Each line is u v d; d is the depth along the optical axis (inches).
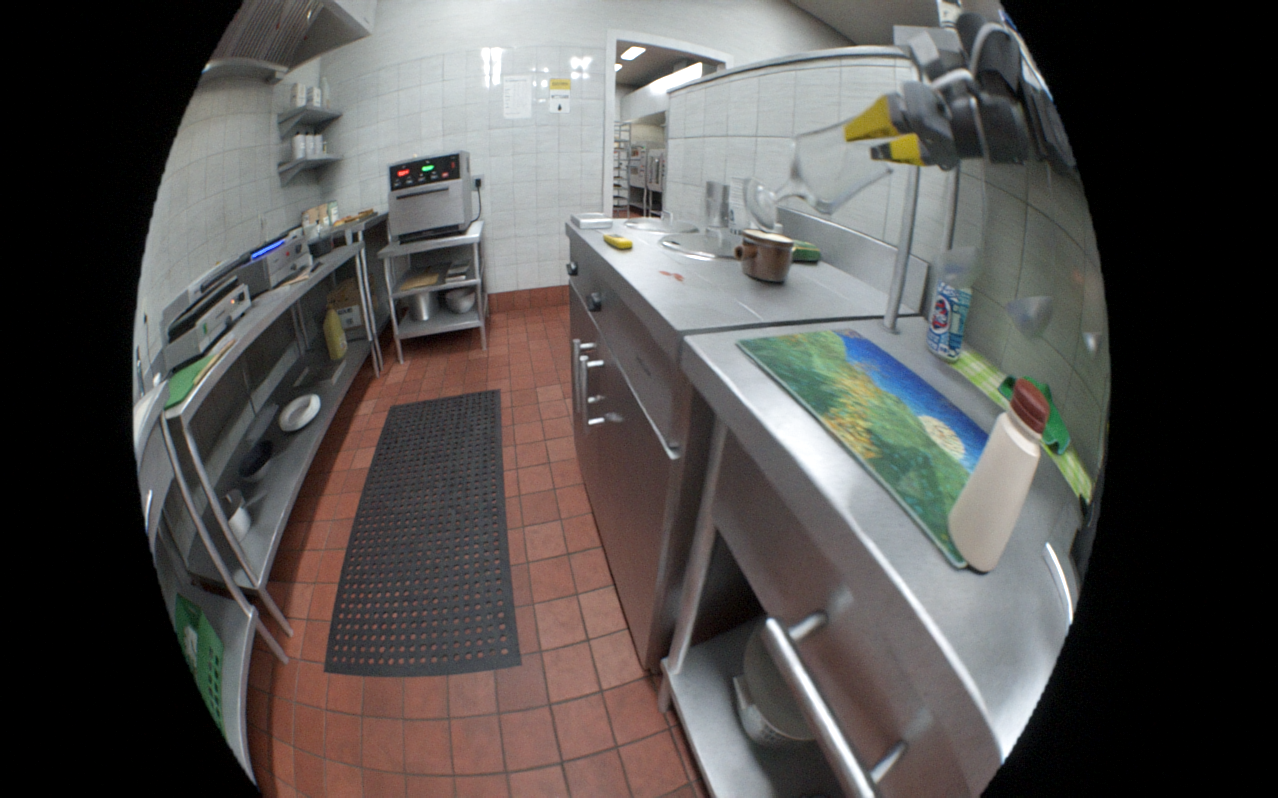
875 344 17.86
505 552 49.91
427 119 92.59
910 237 17.68
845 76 28.14
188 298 19.38
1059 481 7.18
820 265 34.86
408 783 22.37
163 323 16.27
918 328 21.83
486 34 87.17
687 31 104.70
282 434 49.45
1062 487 6.78
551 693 34.61
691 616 24.24
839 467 10.03
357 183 91.40
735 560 28.75
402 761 24.19
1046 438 9.71
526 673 36.23
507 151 106.18
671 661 27.85
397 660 33.76
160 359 17.71
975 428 11.17
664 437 22.30
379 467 60.78
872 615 7.28
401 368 92.80
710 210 48.99
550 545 51.82
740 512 15.72
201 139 19.79
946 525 7.42
